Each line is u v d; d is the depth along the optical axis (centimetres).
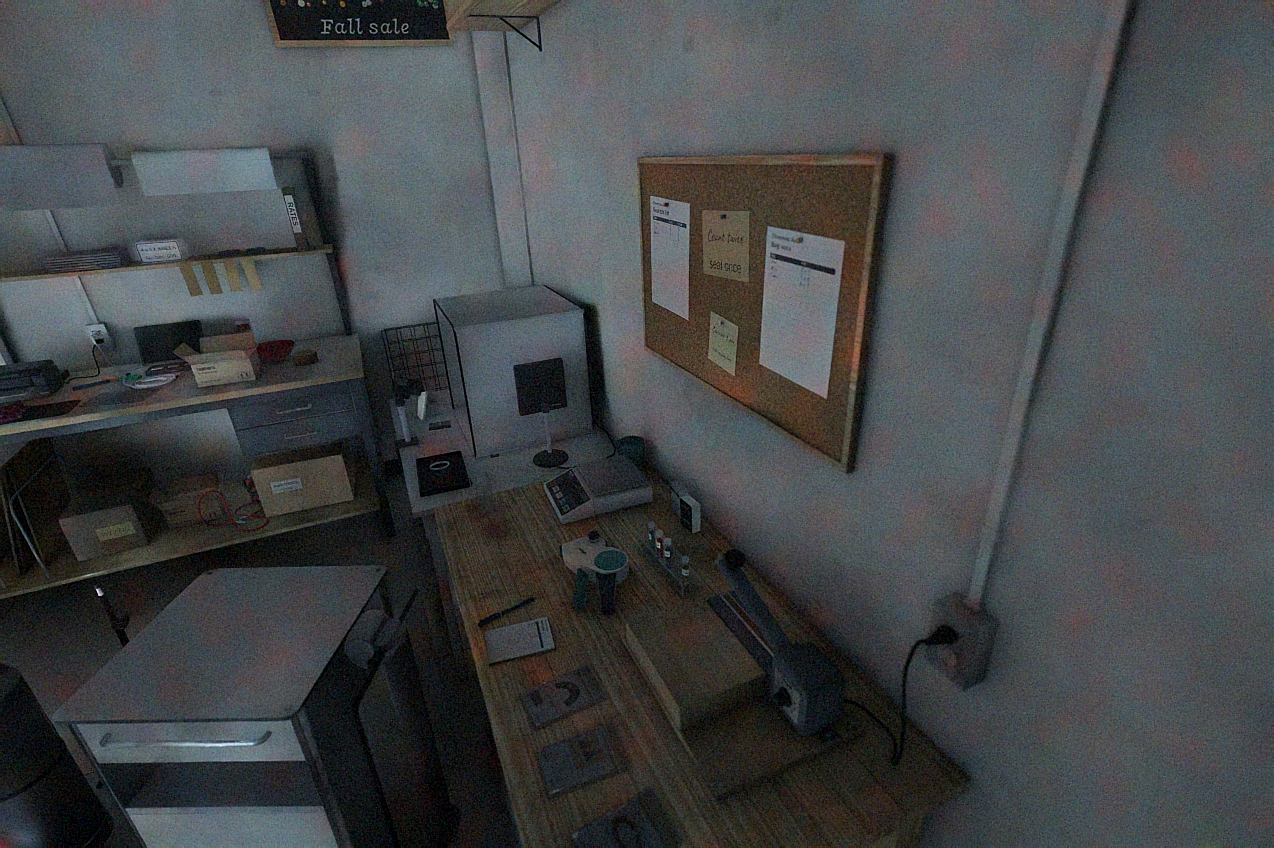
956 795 101.4
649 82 153.8
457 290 354.1
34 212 272.8
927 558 101.2
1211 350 61.4
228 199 297.3
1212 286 60.3
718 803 99.7
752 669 114.8
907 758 105.3
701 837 95.0
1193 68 58.5
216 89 281.1
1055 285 72.4
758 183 118.8
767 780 102.8
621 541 166.4
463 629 253.4
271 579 146.5
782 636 116.2
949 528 95.7
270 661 122.5
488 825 179.7
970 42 77.2
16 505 265.2
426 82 311.4
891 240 94.5
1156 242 63.7
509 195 308.8
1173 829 74.6
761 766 103.5
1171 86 60.2
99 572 270.7
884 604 113.2
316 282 324.6
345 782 129.9
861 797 99.6
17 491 261.2
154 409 253.0
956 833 108.6
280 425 280.7
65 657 251.1
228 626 132.4
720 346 144.4
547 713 116.2
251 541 320.4
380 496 307.2
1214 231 59.4
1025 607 86.4
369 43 294.9
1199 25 57.5
